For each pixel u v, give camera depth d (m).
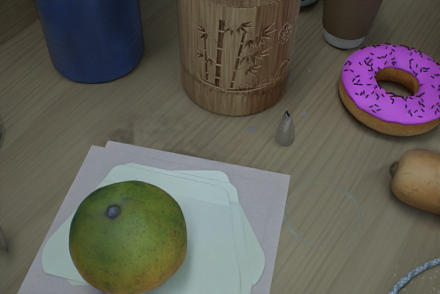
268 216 0.414
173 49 0.539
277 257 0.394
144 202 0.335
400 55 0.489
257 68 0.438
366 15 0.501
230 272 0.375
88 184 0.428
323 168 0.447
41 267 0.382
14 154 0.451
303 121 0.480
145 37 0.550
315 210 0.421
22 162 0.446
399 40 0.555
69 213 0.411
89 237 0.326
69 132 0.468
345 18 0.504
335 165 0.449
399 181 0.401
